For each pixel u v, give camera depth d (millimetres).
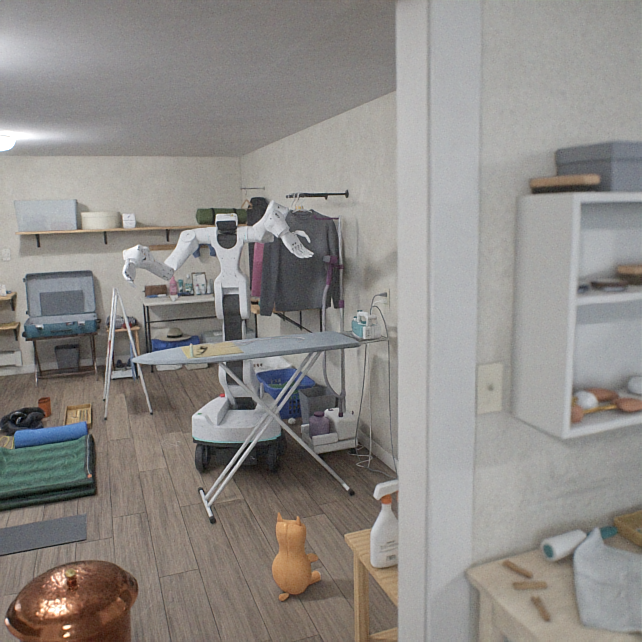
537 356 1255
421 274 1247
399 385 1394
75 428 4325
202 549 2881
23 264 6157
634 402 1295
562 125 1292
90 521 3170
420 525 1343
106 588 1709
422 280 1245
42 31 2075
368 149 3684
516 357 1320
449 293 1232
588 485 1487
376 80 3032
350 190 3992
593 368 1424
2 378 6128
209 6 1889
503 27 1203
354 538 2022
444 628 1368
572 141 1308
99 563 1837
